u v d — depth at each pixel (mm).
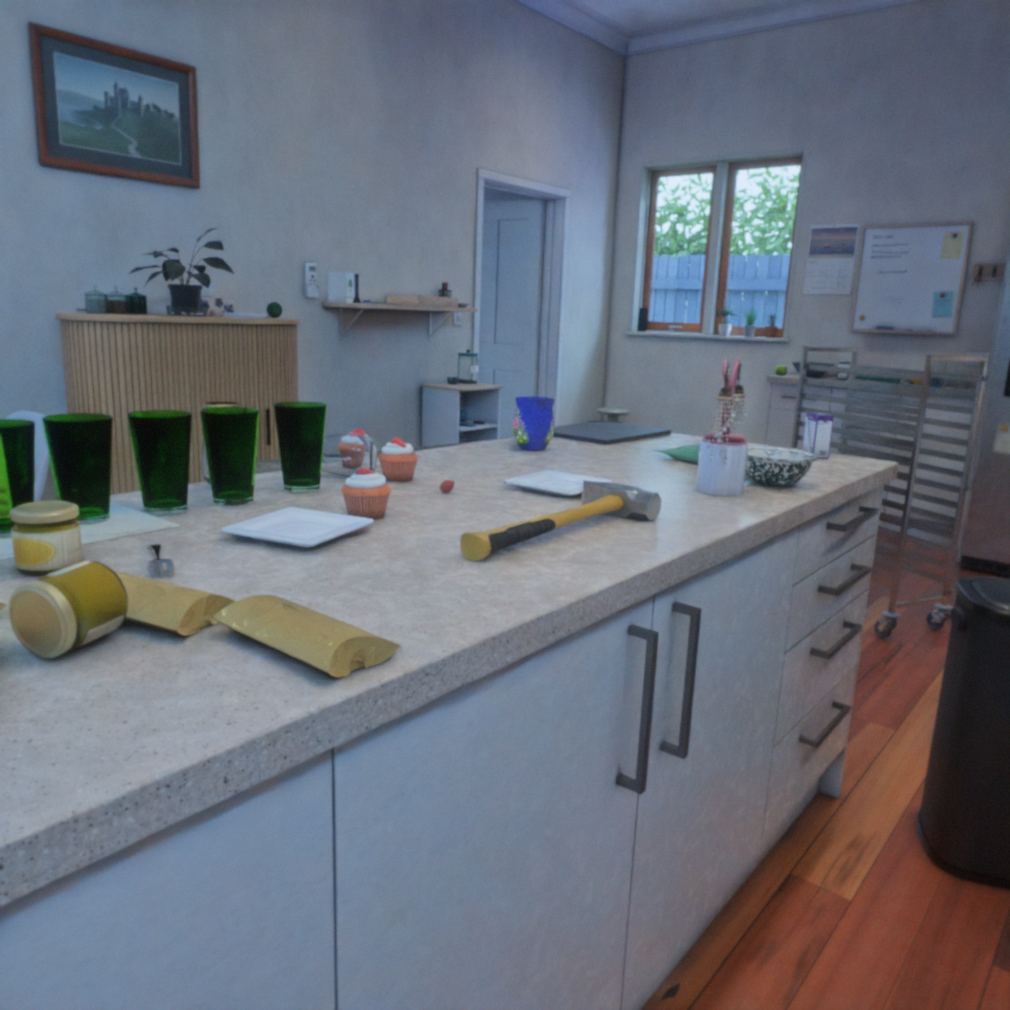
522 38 4967
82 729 613
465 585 969
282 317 3990
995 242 4597
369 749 741
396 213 4435
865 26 4839
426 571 1016
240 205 3718
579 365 6029
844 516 1776
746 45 5283
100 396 2998
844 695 2039
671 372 5969
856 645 2047
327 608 878
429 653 772
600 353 6218
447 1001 908
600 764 1093
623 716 1122
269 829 666
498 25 4791
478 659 812
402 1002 844
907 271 4887
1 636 775
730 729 1454
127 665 723
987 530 4189
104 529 1143
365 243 4306
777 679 1610
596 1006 1214
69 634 713
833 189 5087
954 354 4809
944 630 3419
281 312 3643
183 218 3522
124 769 563
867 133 4920
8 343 3081
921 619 3538
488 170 4932
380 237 4377
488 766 892
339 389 4337
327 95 3974
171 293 3281
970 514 4227
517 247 5806
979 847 1845
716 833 1489
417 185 4517
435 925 866
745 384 5633
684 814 1354
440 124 4572
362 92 4129
